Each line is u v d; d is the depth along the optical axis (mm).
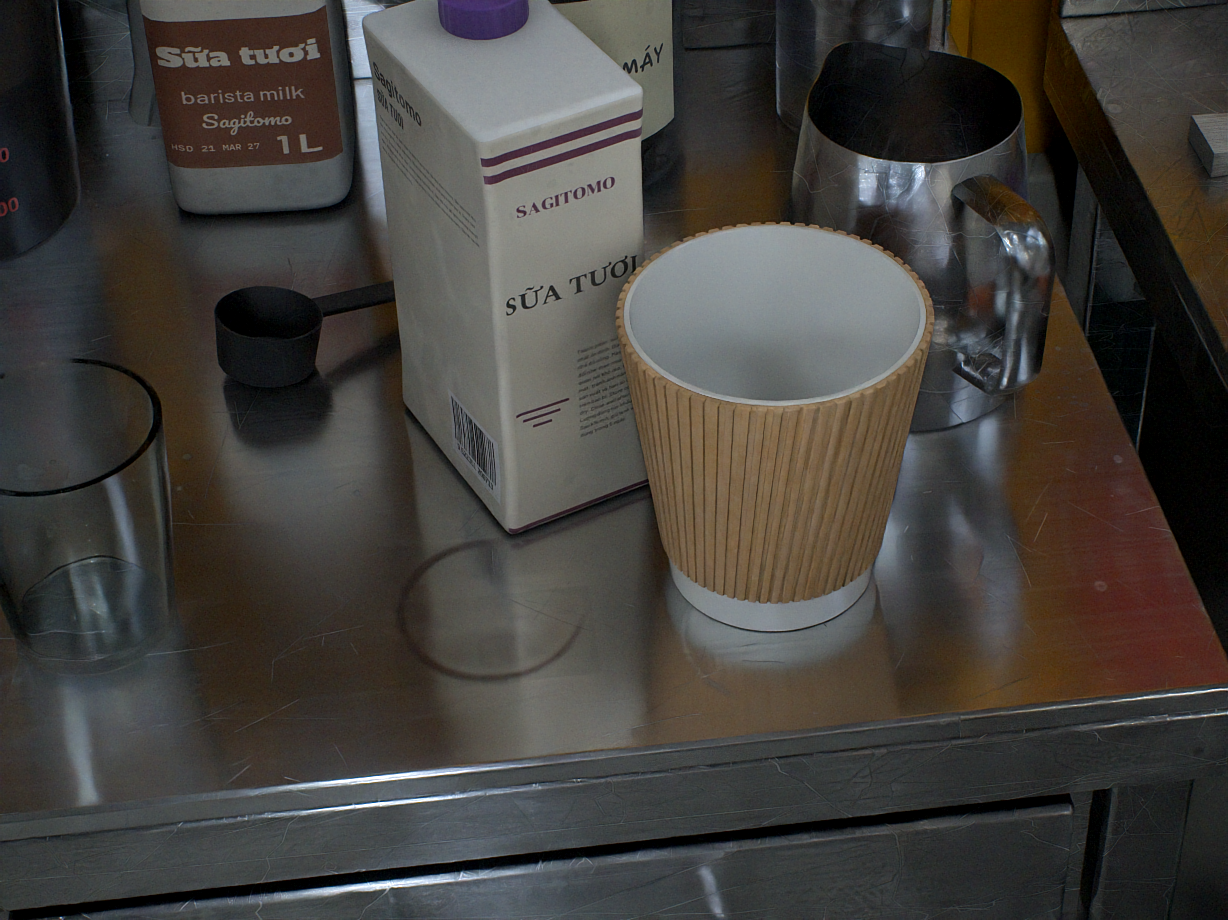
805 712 822
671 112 1049
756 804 834
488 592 872
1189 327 1008
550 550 888
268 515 908
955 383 919
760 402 772
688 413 783
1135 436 1280
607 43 1001
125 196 1073
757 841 843
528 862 839
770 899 861
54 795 804
